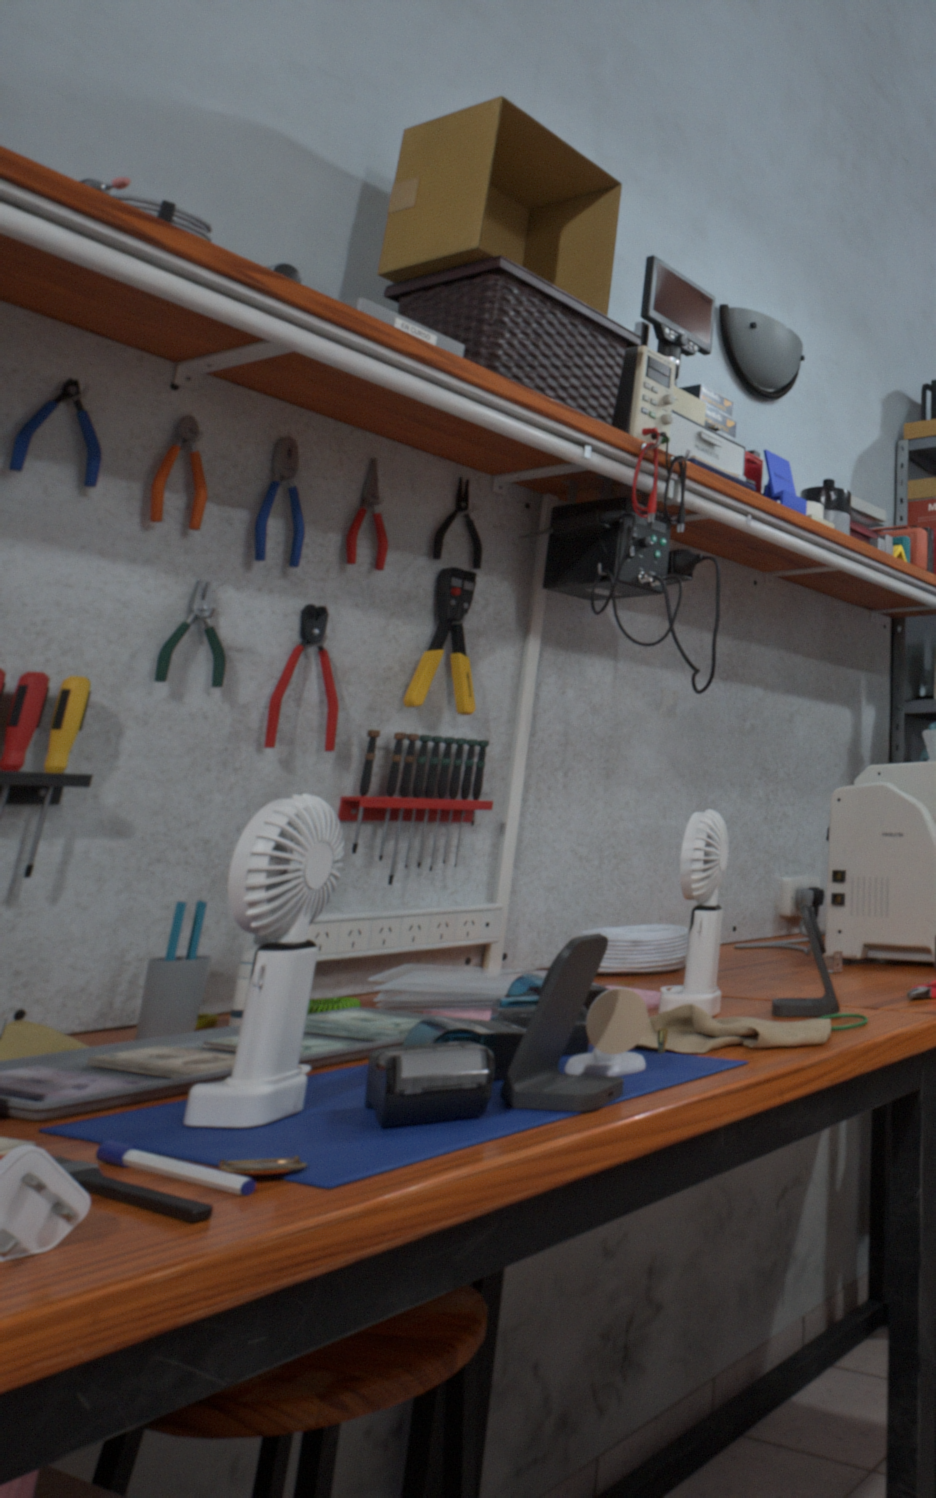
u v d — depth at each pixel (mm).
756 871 2275
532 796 1774
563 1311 1717
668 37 2427
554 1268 1713
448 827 1597
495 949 1655
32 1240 571
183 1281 562
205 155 1451
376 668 1553
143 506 1305
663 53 2403
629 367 1774
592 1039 960
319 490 1511
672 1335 1917
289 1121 825
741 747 2286
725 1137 965
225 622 1373
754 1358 2093
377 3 1734
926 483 3075
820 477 2760
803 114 2934
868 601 2752
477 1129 807
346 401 1484
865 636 2815
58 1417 518
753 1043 1132
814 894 2375
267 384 1429
